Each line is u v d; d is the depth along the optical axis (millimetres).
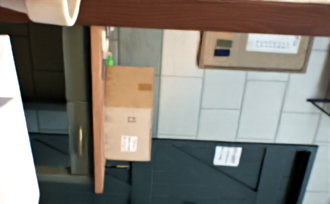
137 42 3693
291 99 3958
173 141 4185
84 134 3341
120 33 3653
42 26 3627
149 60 3776
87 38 2950
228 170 4520
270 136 4165
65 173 3547
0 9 2346
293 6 2323
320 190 4498
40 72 3842
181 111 4033
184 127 4122
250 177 4564
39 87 3918
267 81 3870
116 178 4575
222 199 4722
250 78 3855
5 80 1075
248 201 4733
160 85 3900
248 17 2356
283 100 3966
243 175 4552
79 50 2995
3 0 821
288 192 4663
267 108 4008
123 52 3740
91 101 3199
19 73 3850
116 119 3421
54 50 3736
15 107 143
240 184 4585
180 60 3773
